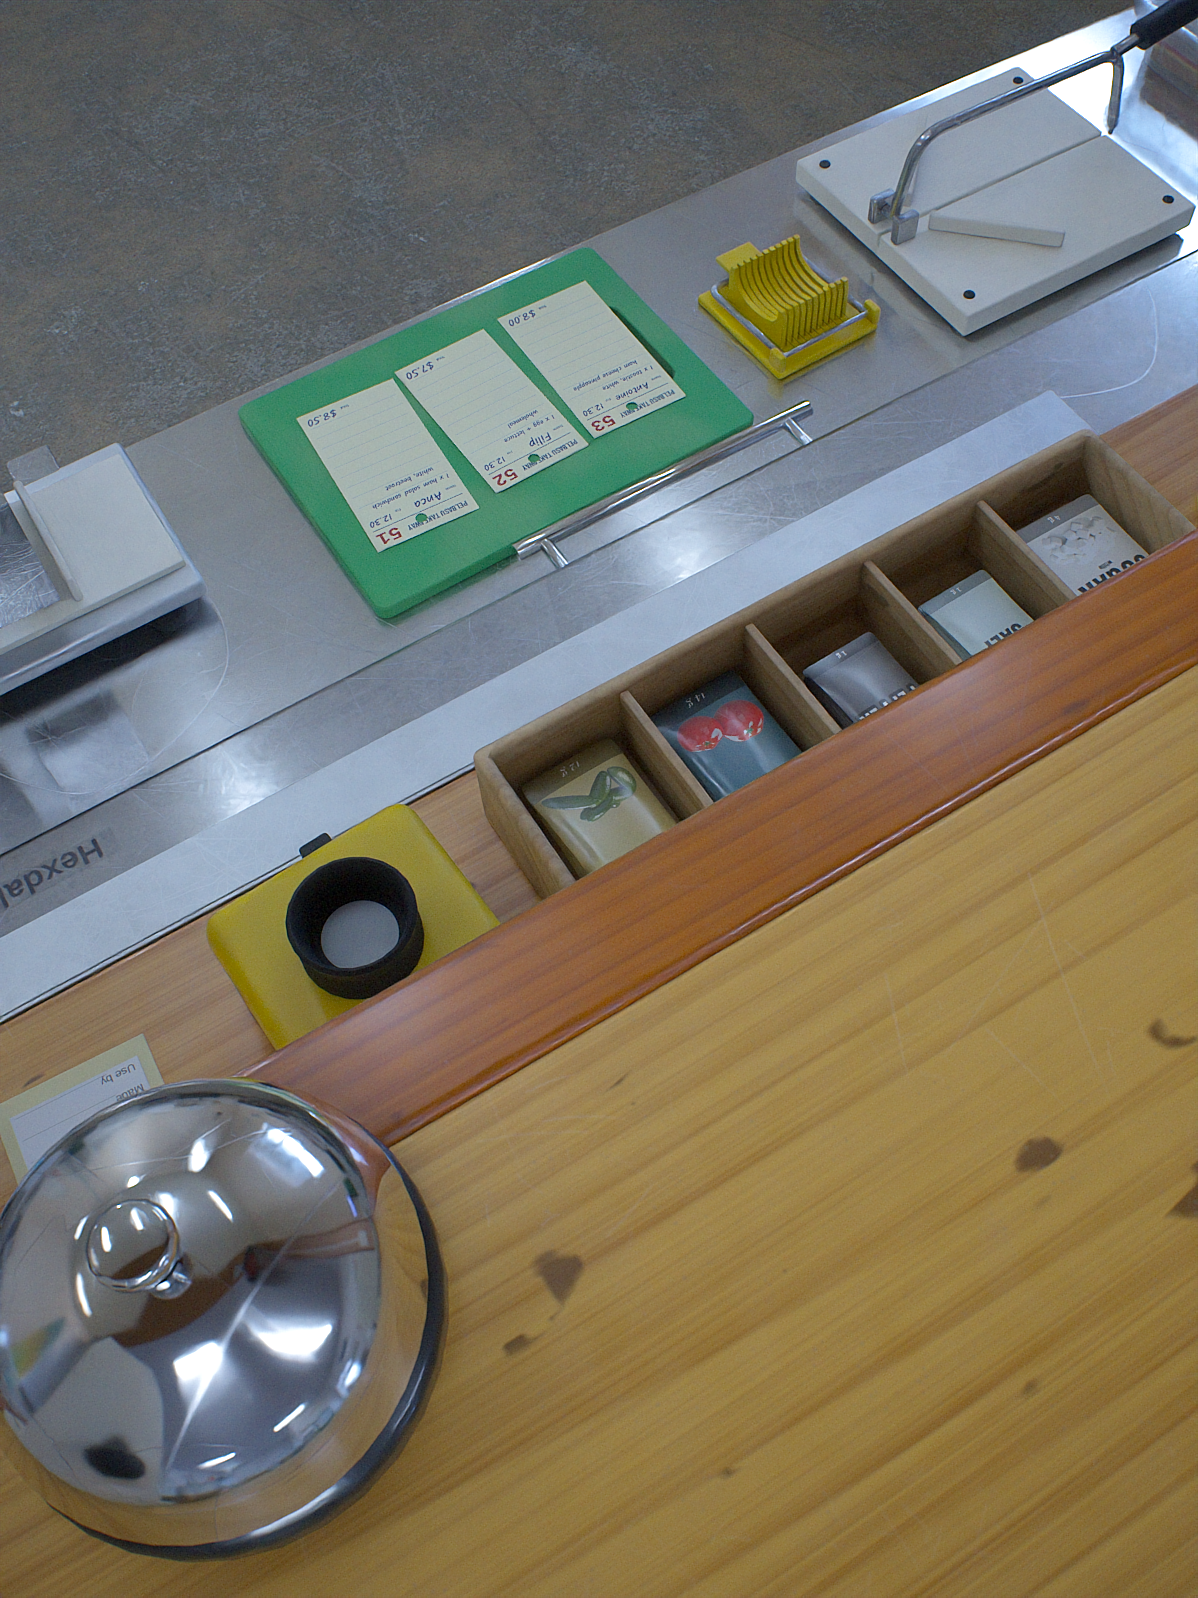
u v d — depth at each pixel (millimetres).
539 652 904
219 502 1045
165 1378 244
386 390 1077
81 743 949
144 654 982
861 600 623
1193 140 1209
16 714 962
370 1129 310
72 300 2463
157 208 2571
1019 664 363
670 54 2740
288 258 2493
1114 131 1217
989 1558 267
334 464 1043
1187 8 1102
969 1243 295
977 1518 270
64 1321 248
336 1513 268
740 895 334
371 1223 266
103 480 1014
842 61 2714
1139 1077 311
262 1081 291
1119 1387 281
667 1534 271
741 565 660
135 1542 261
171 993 567
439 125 2656
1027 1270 292
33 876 839
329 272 2472
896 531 609
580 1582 267
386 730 880
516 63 2741
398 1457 275
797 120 2632
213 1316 246
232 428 1080
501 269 2461
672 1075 315
